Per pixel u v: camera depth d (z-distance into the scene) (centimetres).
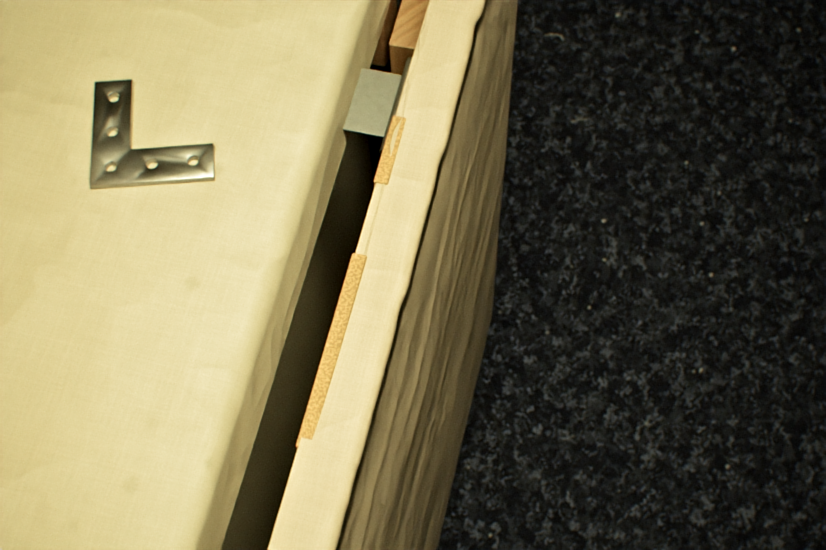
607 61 158.4
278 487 87.5
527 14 161.9
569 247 147.3
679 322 142.9
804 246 146.7
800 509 133.4
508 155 152.9
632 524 133.1
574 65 158.3
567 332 142.7
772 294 144.1
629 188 150.5
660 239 147.5
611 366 140.8
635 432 137.5
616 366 140.8
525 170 151.9
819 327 142.2
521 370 140.9
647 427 137.7
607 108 155.4
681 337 142.1
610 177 151.2
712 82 156.7
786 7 161.3
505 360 141.5
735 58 158.2
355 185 92.3
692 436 137.1
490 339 142.6
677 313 143.4
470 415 138.8
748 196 149.7
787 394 138.9
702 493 134.4
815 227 147.7
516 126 154.6
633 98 156.0
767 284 144.7
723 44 159.1
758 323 142.6
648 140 153.3
